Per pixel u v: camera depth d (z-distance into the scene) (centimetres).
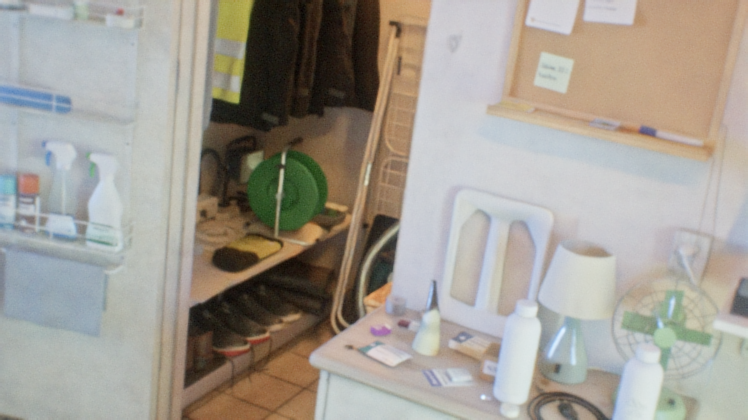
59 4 256.1
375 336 229.9
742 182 206.2
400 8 370.1
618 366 227.9
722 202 209.0
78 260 279.9
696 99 205.7
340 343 224.1
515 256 233.4
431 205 240.4
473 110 229.9
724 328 188.2
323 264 411.9
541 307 233.3
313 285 369.7
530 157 226.1
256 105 318.2
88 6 255.2
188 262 291.3
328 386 220.4
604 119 214.8
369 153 374.7
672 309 201.7
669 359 222.0
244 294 362.9
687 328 200.7
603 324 227.2
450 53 229.3
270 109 315.7
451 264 239.0
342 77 340.1
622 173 217.3
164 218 273.6
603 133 206.7
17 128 272.1
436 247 242.4
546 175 225.4
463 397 206.8
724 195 208.4
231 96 306.3
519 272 233.8
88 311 275.1
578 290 209.3
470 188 233.6
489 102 227.6
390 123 382.9
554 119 210.7
